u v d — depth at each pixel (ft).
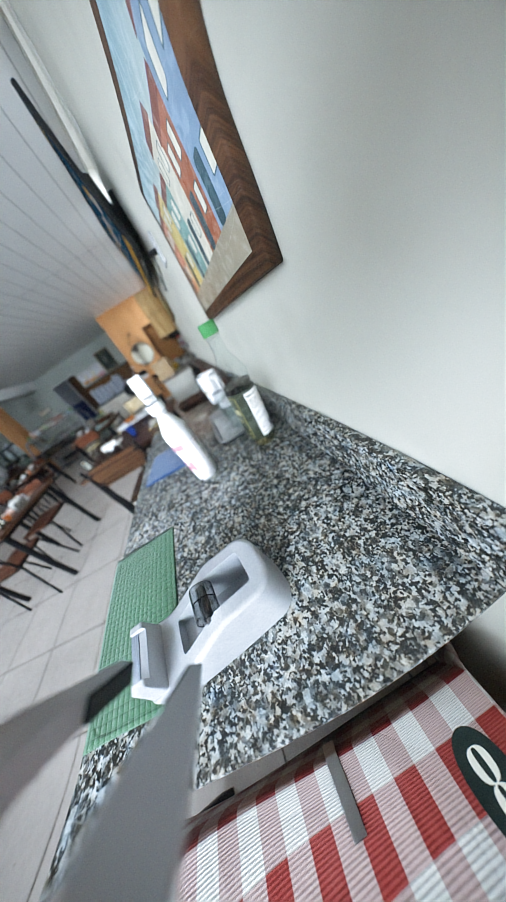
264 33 0.283
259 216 0.538
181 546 1.060
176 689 0.219
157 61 0.436
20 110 3.009
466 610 0.430
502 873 0.367
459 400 0.386
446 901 0.370
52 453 16.479
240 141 0.443
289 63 0.277
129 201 2.140
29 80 2.826
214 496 1.256
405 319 0.400
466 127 0.187
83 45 0.848
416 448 0.573
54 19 0.990
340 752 0.532
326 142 0.308
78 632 3.991
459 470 0.470
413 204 0.269
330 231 0.425
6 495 9.513
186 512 1.259
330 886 0.410
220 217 0.670
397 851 0.403
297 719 0.423
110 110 1.008
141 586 0.957
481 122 0.179
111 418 11.226
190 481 1.516
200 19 0.340
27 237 5.344
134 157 0.995
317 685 0.460
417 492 0.579
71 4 0.755
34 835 1.957
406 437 0.588
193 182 0.666
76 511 9.369
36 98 2.987
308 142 0.332
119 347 16.990
